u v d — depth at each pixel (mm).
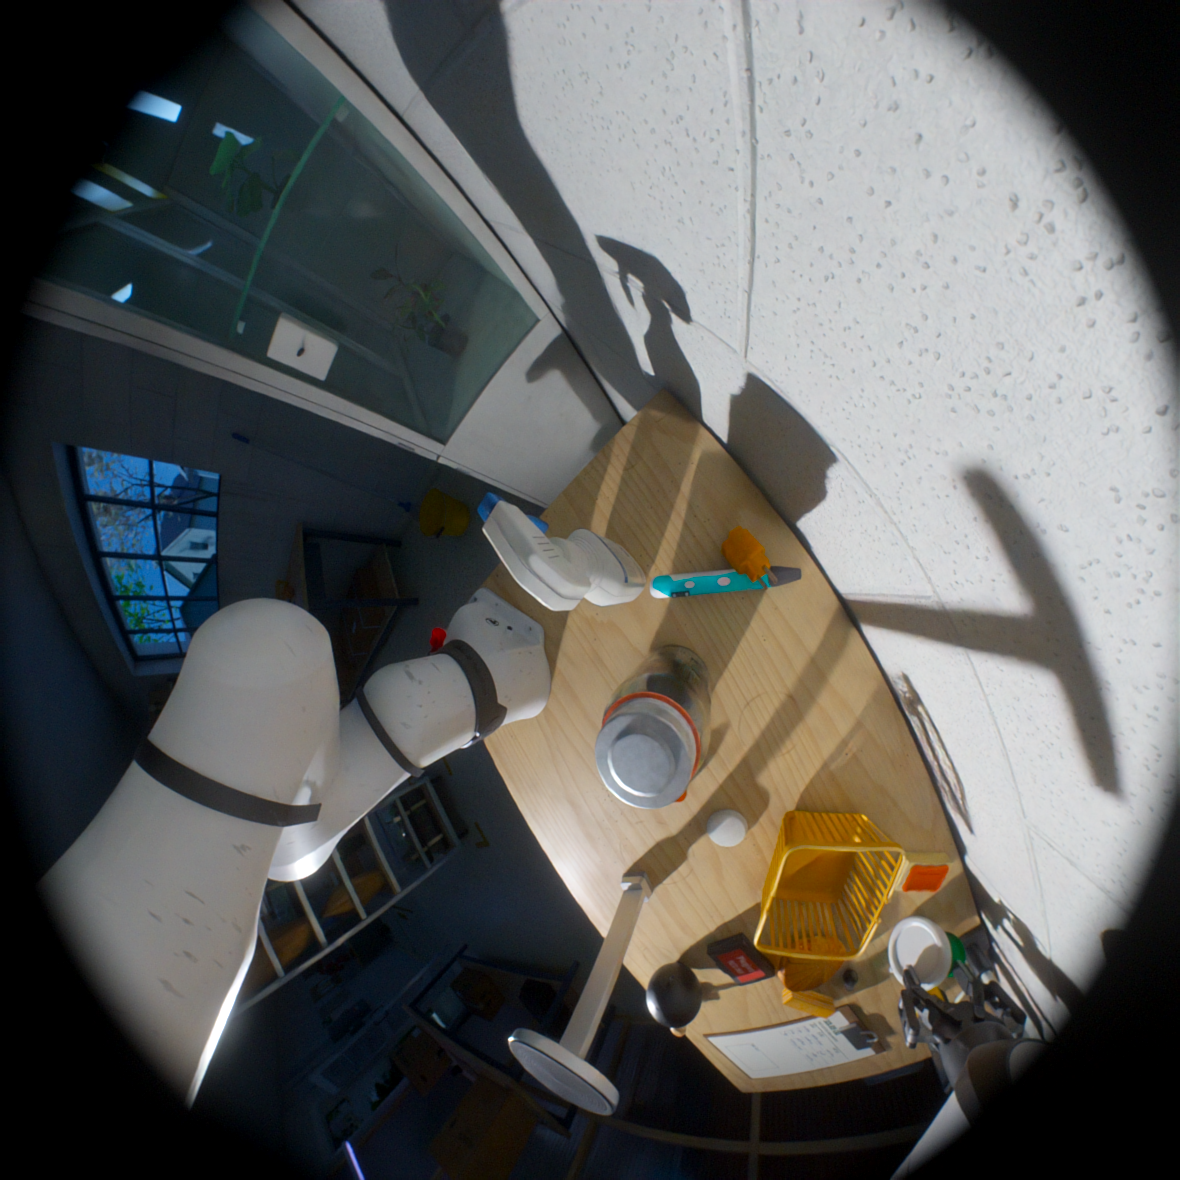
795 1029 173
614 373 559
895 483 105
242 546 1132
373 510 1756
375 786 184
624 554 321
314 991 1640
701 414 317
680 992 224
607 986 178
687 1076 588
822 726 249
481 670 313
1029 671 51
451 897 1889
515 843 1512
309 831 125
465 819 1732
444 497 1526
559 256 272
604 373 650
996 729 78
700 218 96
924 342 51
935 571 102
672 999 218
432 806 1612
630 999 1081
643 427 358
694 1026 252
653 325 243
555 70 54
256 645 100
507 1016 1620
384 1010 1079
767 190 59
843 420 118
